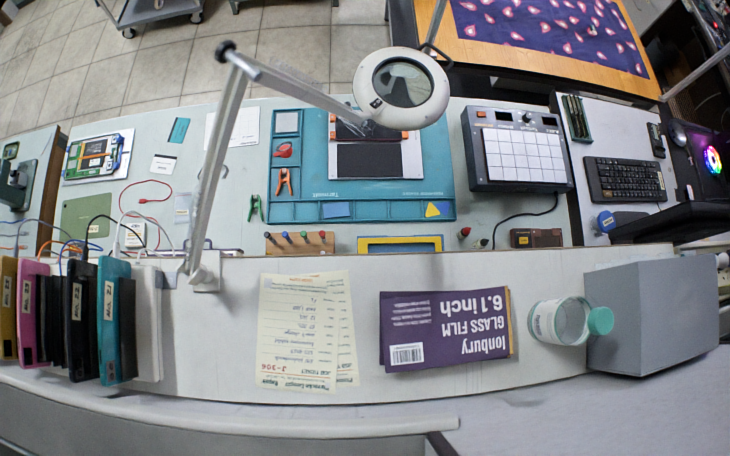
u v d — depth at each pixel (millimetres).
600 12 1081
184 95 1734
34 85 1721
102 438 308
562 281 500
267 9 1859
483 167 851
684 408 236
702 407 218
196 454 317
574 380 468
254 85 1758
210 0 1865
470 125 869
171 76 1753
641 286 371
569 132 961
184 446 317
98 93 1721
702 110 1827
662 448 181
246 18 1841
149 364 420
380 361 455
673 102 1892
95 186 859
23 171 821
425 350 447
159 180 872
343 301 479
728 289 820
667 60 1792
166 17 1674
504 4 1034
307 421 350
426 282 490
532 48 1005
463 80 1561
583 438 253
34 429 297
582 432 267
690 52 1797
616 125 983
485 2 1029
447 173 909
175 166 881
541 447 257
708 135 1022
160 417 321
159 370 432
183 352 455
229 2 1734
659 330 362
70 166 848
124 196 859
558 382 476
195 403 436
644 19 1802
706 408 212
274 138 903
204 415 344
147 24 1822
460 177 913
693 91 1881
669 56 1738
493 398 448
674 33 1749
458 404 440
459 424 340
